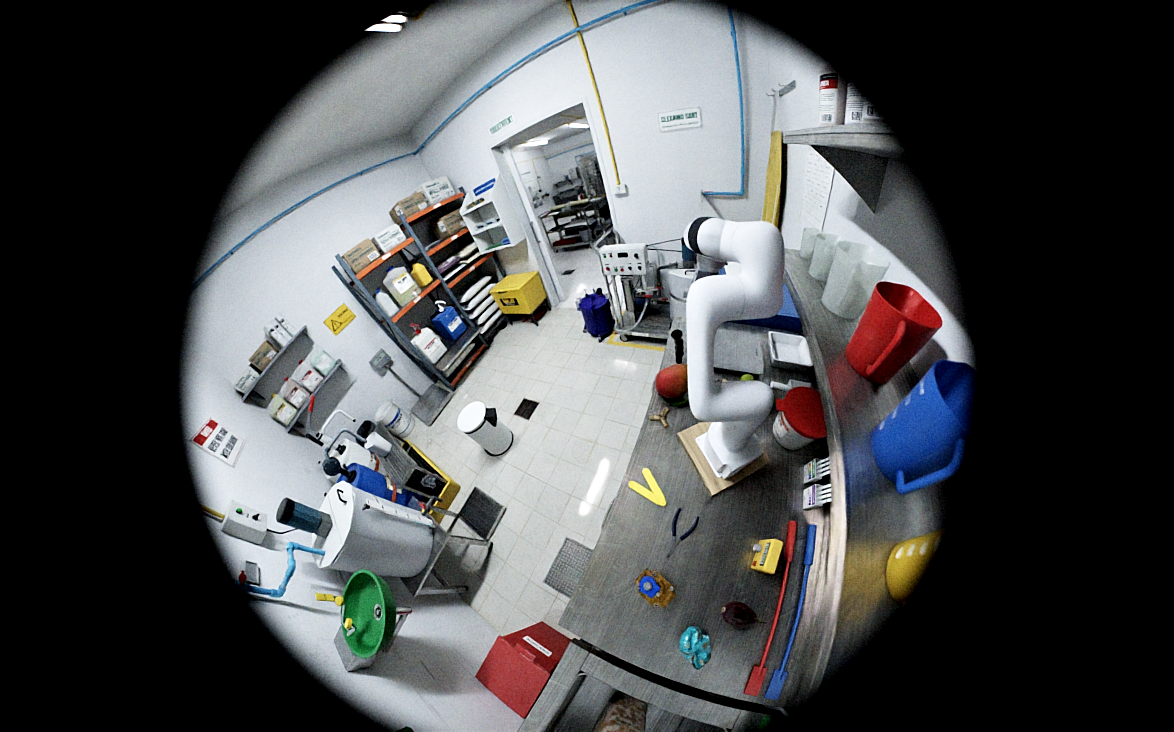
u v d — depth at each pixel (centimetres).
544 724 21.3
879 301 17.0
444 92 114.5
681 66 68.3
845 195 33.5
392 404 209.4
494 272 300.2
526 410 201.5
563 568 111.7
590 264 374.9
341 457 124.1
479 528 135.8
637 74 81.6
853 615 8.0
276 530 46.4
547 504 141.8
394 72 62.0
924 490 10.1
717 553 41.0
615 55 74.3
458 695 37.3
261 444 76.7
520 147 520.8
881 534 11.1
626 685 26.2
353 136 100.6
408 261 212.3
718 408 37.0
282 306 112.5
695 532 46.0
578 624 38.5
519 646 58.5
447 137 155.2
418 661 43.9
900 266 20.2
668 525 49.3
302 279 123.4
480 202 197.3
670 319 201.2
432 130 150.1
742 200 120.5
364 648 30.4
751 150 91.7
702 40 50.1
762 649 22.9
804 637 20.4
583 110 326.8
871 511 13.3
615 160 138.3
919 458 9.6
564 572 110.0
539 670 50.7
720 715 15.8
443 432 213.3
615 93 96.7
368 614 40.9
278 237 93.3
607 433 165.0
